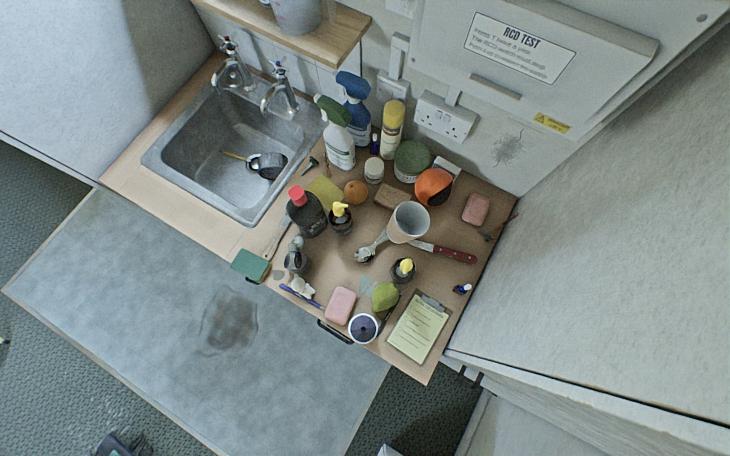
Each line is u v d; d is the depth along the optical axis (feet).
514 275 2.091
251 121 3.878
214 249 2.971
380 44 2.377
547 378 1.200
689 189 1.013
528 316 1.595
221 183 3.786
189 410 5.212
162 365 5.419
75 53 2.542
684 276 0.859
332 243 2.977
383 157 3.212
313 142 3.284
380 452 4.744
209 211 3.084
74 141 2.853
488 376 2.156
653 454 1.103
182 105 3.452
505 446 3.953
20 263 5.980
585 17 1.295
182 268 5.911
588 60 1.351
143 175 3.206
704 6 1.109
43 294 5.795
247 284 5.811
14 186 6.454
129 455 4.941
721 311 0.719
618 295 1.062
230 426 5.137
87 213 6.254
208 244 2.986
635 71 1.294
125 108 3.108
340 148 2.805
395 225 2.602
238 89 3.497
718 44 1.289
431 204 2.947
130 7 2.720
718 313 0.723
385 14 2.133
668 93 1.458
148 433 5.128
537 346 1.368
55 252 6.026
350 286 2.857
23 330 5.620
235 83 3.492
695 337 0.743
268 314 5.650
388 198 3.010
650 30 1.244
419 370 2.646
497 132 2.516
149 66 3.111
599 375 0.956
